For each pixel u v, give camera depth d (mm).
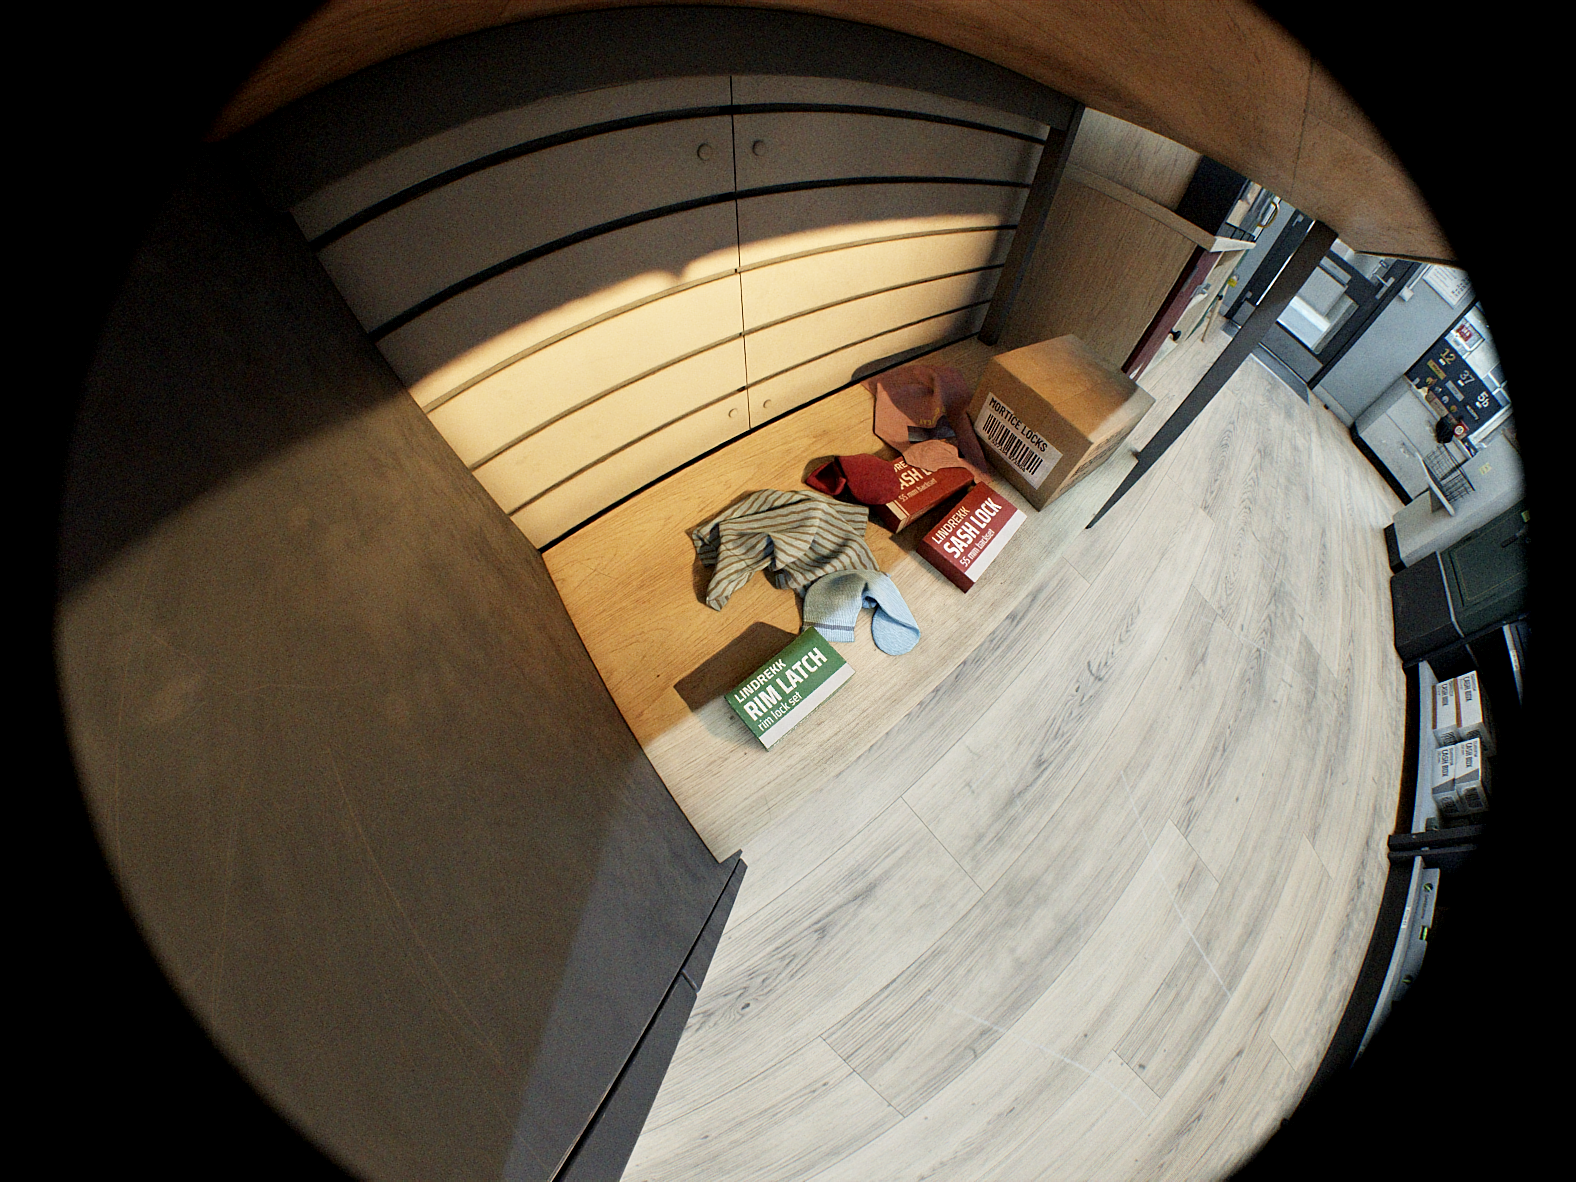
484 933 87
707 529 578
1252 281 1762
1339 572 913
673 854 299
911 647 511
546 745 229
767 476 642
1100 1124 301
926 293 711
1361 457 1429
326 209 147
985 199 573
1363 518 1099
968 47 228
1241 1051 302
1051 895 552
